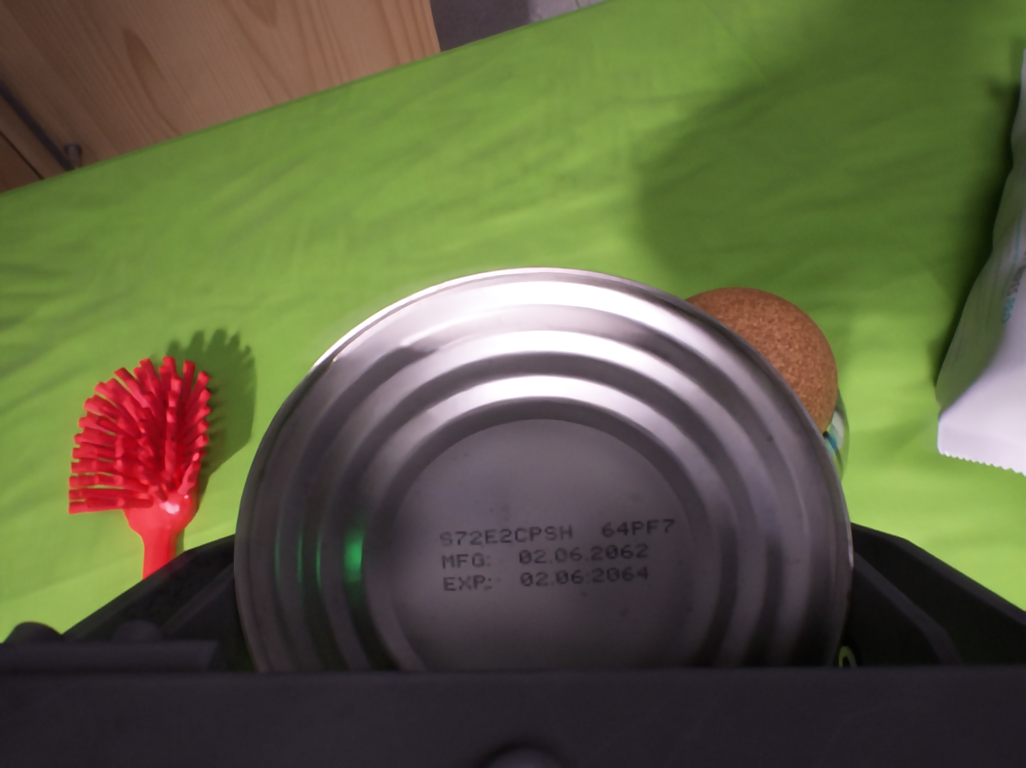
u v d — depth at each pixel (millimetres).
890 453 361
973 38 500
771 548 91
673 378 89
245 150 527
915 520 343
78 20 656
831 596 93
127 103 731
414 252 461
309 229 481
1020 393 306
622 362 89
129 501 354
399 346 89
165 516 375
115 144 761
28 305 476
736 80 506
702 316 86
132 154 539
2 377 448
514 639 94
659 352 89
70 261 491
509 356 89
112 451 369
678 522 92
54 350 454
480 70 542
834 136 470
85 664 50
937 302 400
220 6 688
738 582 93
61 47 669
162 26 684
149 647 51
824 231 433
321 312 445
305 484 92
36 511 399
